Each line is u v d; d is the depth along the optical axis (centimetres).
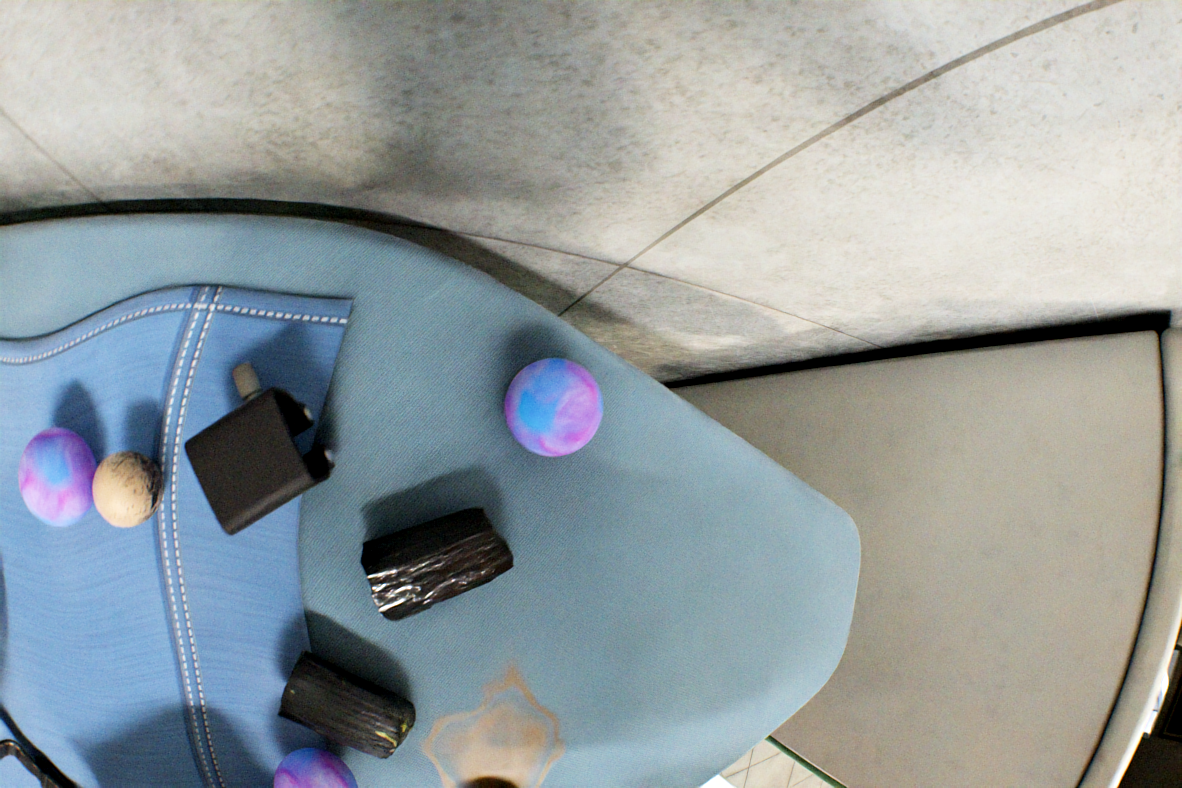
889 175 12.1
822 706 35.9
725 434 21.9
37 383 6.3
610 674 18.6
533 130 11.8
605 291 28.0
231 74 6.4
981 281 18.3
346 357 13.8
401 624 14.5
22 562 5.3
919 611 29.2
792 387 45.2
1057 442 20.8
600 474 18.5
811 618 25.1
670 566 20.1
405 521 14.8
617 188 15.5
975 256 16.0
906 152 10.6
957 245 15.5
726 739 22.1
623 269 24.0
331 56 7.2
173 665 9.4
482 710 15.8
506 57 8.5
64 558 7.0
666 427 20.0
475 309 16.1
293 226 12.6
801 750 36.8
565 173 14.5
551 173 14.5
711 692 21.4
